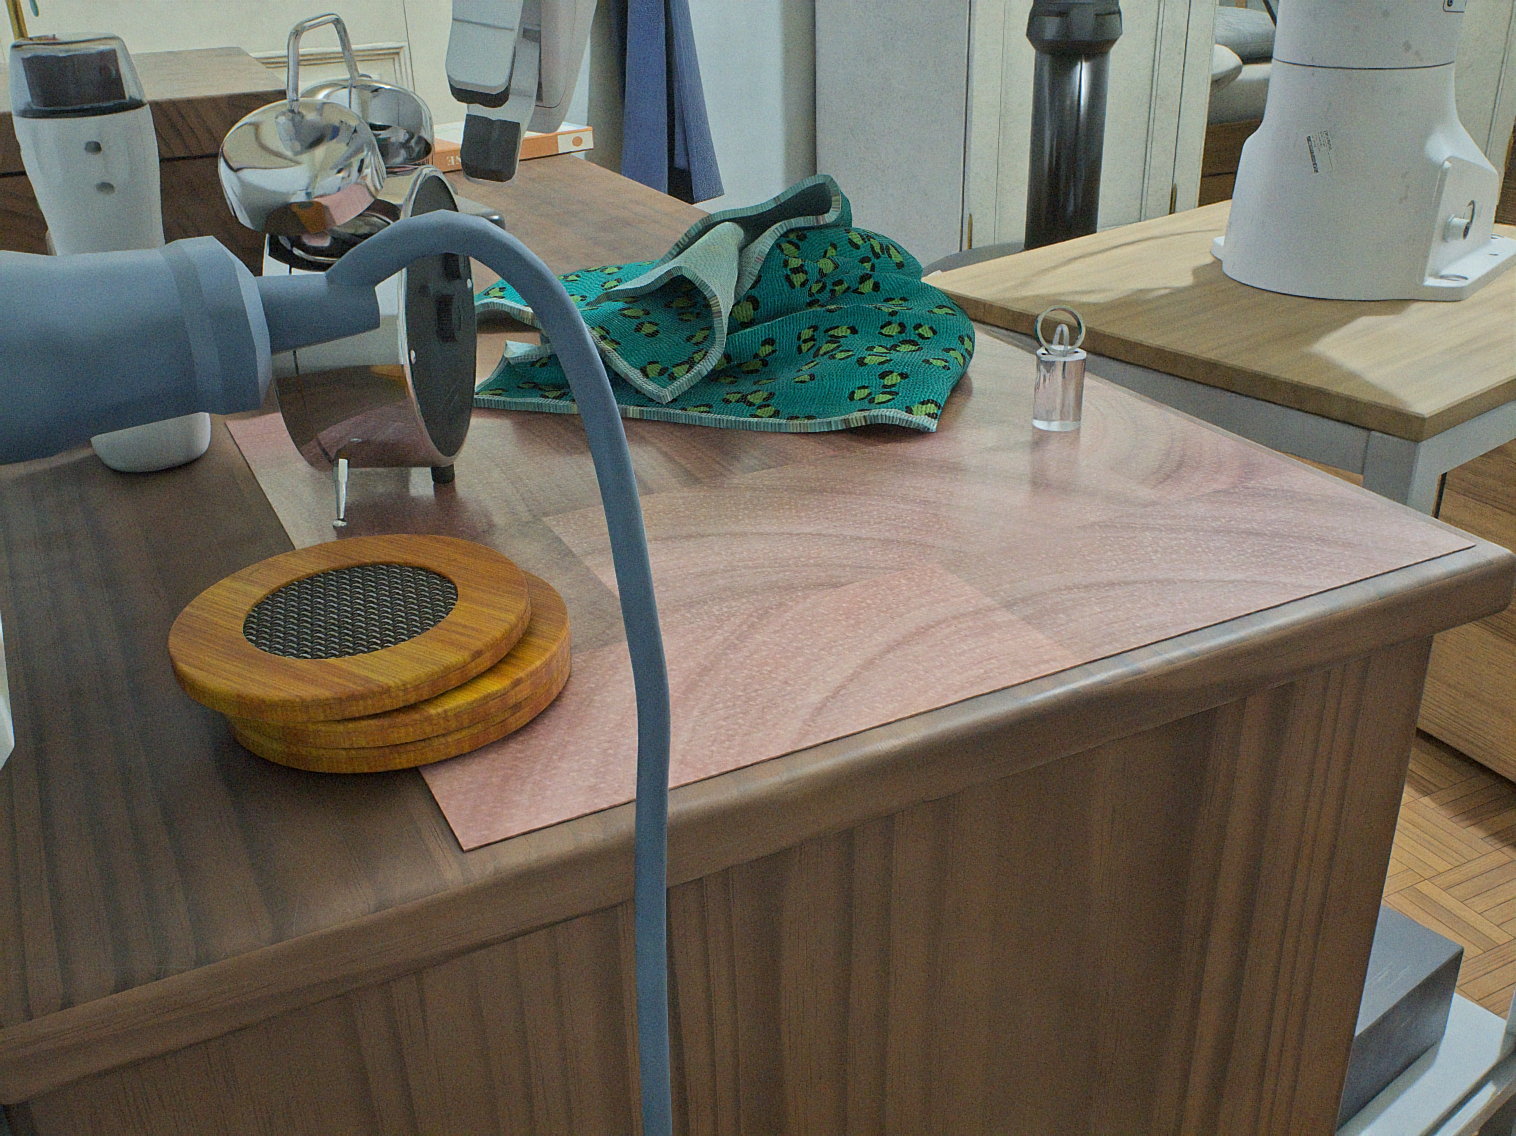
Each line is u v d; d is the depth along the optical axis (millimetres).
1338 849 542
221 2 2406
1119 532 520
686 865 382
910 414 607
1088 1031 515
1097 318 933
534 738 408
